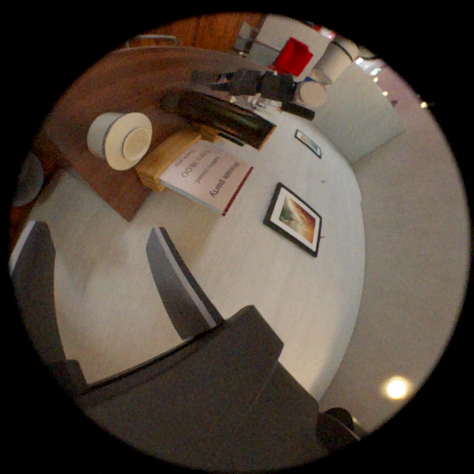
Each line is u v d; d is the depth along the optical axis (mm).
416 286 351
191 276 54
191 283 51
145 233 394
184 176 316
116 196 243
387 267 677
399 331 335
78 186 278
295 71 683
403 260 534
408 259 487
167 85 129
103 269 305
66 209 242
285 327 503
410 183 509
